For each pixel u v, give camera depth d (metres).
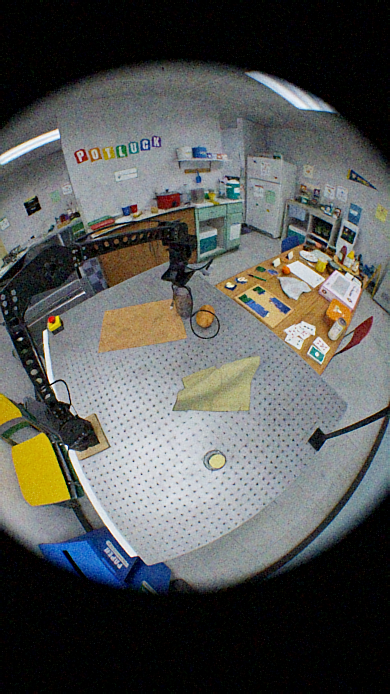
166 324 0.785
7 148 0.667
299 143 1.574
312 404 0.483
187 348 0.698
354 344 0.660
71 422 0.360
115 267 1.862
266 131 1.856
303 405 0.490
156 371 0.647
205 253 2.562
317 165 1.661
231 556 0.449
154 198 1.742
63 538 0.361
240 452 0.436
